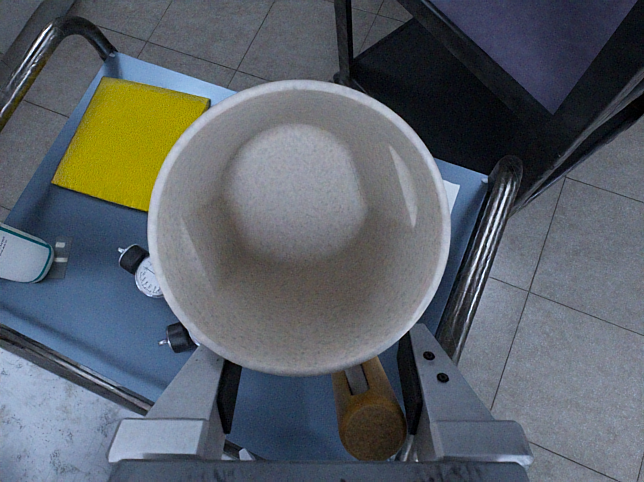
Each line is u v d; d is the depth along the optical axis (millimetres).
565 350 1245
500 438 113
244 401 521
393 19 1614
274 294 190
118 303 570
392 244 176
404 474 94
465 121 1258
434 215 134
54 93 1668
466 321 427
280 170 216
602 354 1233
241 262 203
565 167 1186
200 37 1674
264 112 159
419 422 133
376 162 175
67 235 604
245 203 218
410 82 1310
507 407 1219
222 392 131
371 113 127
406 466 95
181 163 128
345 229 224
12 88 562
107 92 654
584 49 753
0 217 1542
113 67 676
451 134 1251
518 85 737
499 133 1238
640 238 1311
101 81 663
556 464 1169
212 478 93
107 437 685
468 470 95
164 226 130
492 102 1267
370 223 211
